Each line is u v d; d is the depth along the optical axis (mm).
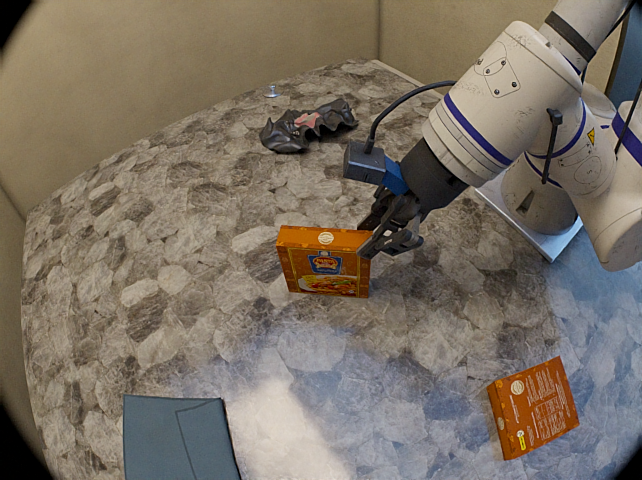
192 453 392
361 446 408
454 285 568
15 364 622
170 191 750
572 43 315
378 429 423
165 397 448
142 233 671
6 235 868
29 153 948
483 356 481
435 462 381
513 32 247
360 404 450
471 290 559
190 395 456
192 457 387
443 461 381
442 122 318
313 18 1373
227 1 1107
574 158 296
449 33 1243
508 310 528
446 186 350
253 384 472
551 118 260
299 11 1312
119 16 884
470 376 462
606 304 505
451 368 474
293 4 1271
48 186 1099
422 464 382
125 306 557
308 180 747
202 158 821
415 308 545
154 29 1015
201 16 1093
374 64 1130
